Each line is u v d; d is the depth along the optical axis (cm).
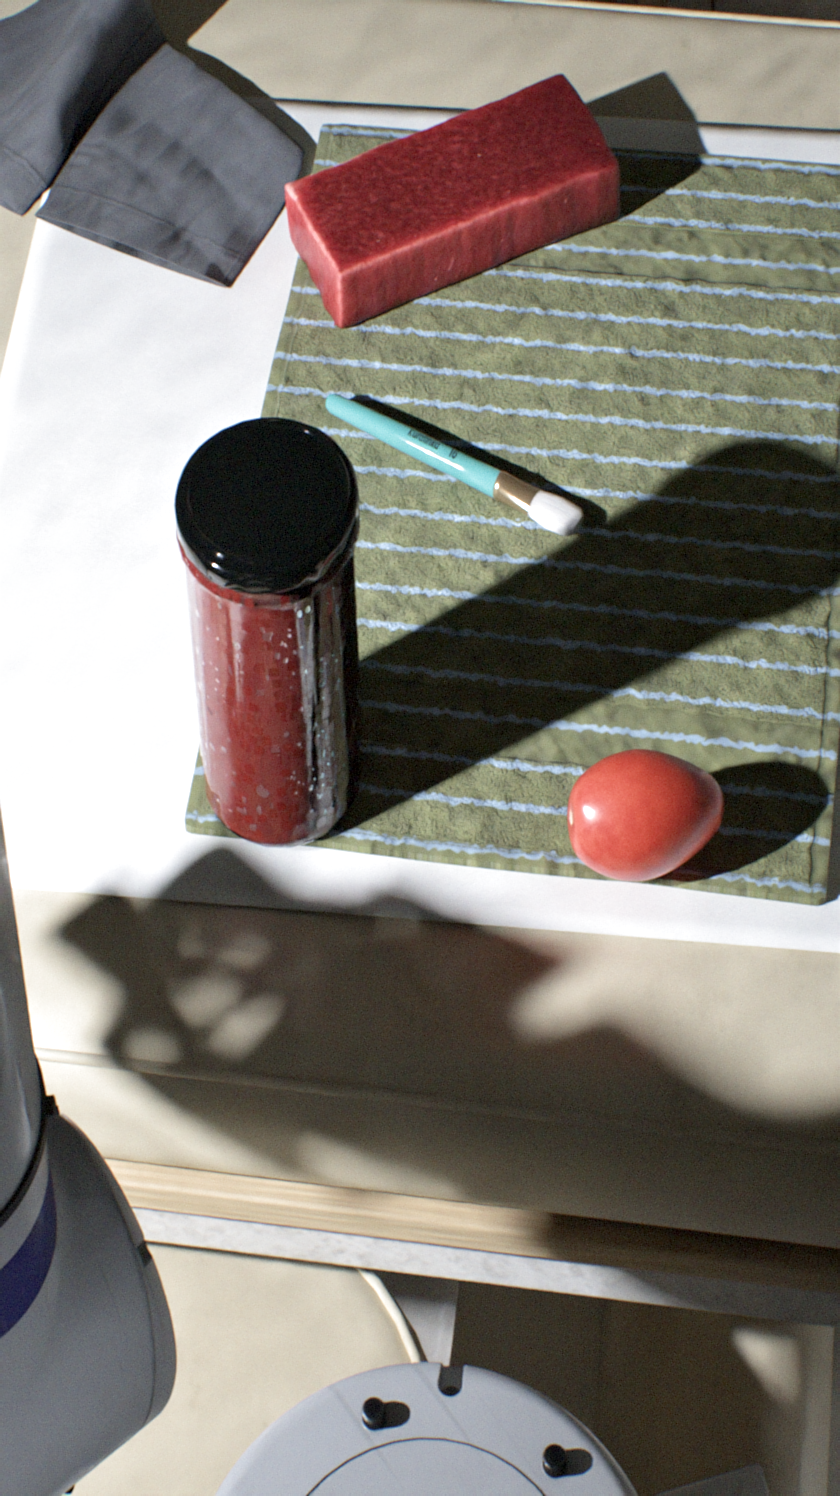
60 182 178.8
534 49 185.4
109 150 180.0
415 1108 143.3
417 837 150.0
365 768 152.6
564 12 187.5
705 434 165.4
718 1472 173.7
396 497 163.3
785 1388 177.5
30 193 178.3
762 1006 144.6
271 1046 144.3
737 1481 132.5
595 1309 189.4
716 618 157.8
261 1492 99.0
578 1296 190.0
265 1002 145.4
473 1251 150.8
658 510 162.2
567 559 160.4
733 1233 144.6
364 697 155.3
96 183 178.4
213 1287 159.2
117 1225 110.2
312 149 180.3
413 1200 148.2
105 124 181.4
